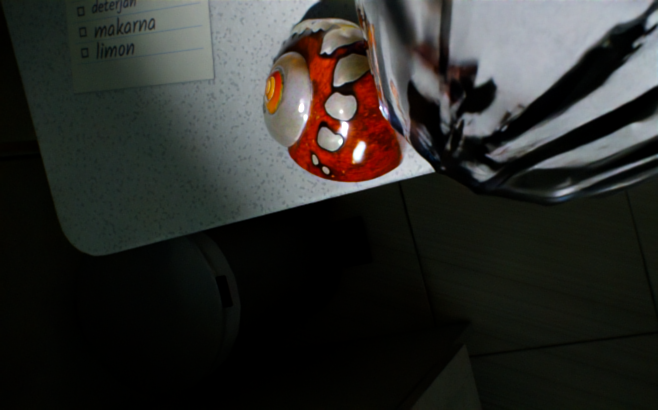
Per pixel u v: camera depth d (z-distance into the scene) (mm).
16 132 1004
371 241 1182
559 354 1073
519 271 1084
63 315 1007
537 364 1089
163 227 422
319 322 1242
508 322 1101
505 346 1107
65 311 1011
